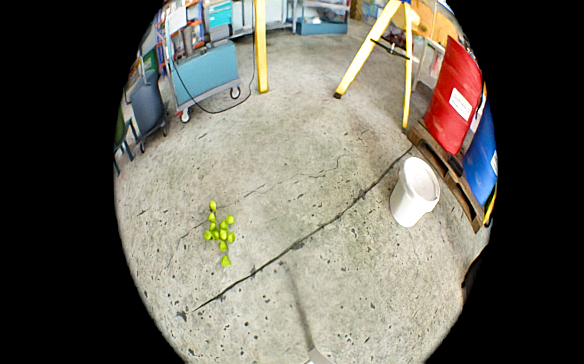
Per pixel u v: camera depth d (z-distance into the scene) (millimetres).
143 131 1102
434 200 808
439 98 1203
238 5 2756
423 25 3118
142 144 1141
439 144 1321
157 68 2133
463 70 813
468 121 998
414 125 1433
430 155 1405
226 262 781
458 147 1211
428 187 887
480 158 880
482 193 887
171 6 1679
